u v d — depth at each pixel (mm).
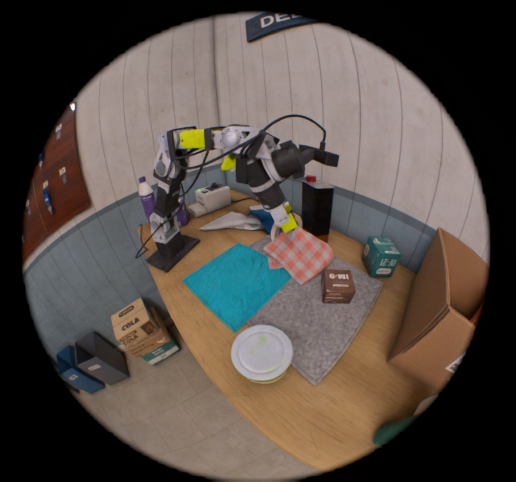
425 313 183
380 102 276
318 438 148
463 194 191
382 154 370
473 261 179
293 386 246
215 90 720
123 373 775
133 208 768
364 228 537
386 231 470
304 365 274
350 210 554
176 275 496
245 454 471
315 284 435
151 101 545
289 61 375
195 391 839
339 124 423
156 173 374
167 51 381
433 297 178
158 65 423
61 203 428
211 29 380
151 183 782
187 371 956
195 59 516
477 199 142
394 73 167
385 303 357
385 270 408
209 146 287
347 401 198
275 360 226
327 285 370
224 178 1077
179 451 421
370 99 293
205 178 990
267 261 517
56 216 423
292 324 352
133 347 766
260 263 512
